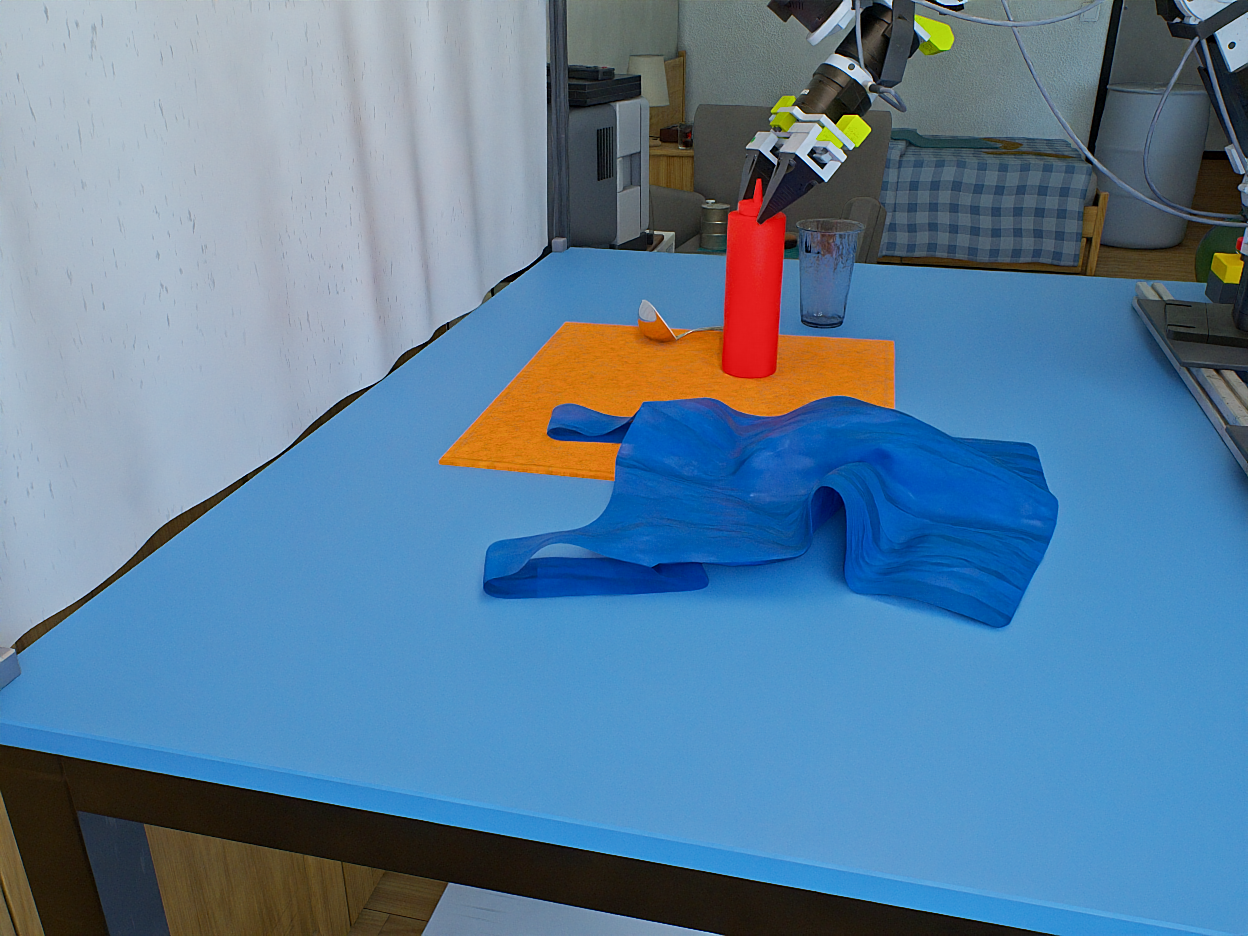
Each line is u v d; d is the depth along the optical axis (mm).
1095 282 1436
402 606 692
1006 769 550
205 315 799
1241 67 967
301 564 742
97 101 677
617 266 1513
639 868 532
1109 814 520
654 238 2624
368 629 668
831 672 627
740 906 526
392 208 1095
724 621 676
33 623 670
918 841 504
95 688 612
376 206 1062
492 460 893
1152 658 640
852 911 511
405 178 1110
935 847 500
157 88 721
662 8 5266
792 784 539
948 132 5565
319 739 571
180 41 742
